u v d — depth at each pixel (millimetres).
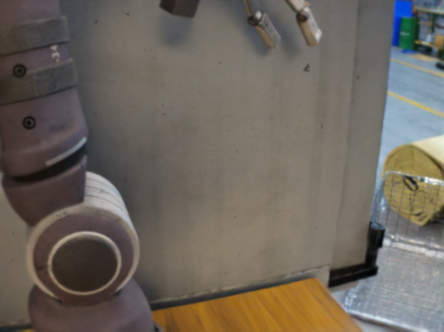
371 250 790
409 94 5186
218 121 603
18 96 237
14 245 570
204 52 565
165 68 556
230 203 651
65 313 284
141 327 305
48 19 242
